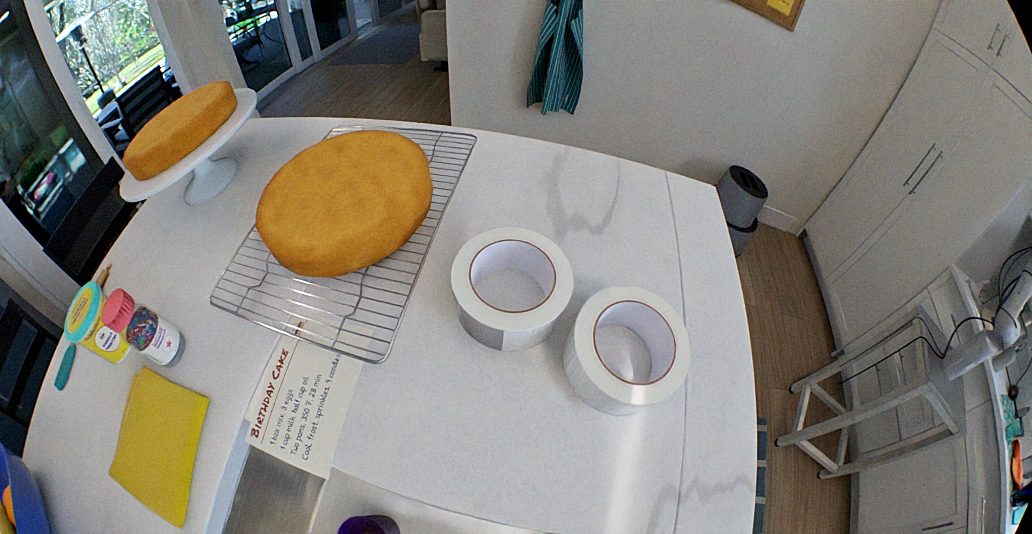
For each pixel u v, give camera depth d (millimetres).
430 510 415
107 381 231
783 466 963
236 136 534
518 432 270
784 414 1098
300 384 278
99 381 227
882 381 830
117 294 193
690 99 1379
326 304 331
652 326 301
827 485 867
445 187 437
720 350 317
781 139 1329
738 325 335
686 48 1179
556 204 427
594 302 291
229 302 303
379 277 332
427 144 464
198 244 369
